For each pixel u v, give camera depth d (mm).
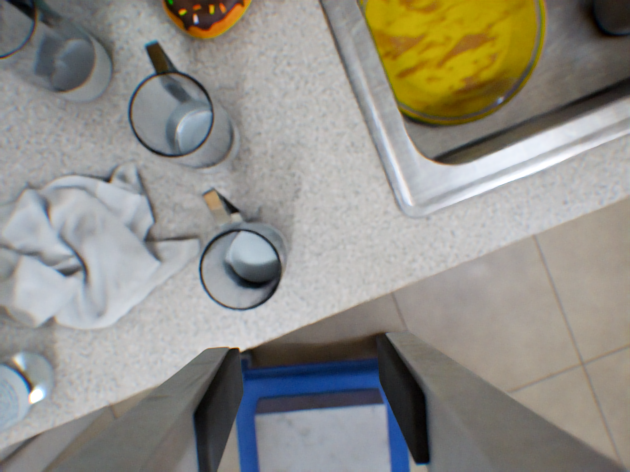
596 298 1461
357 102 513
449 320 1459
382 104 511
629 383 1480
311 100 512
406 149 515
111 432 56
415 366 73
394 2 694
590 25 707
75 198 504
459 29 698
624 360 1475
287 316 528
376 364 1255
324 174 518
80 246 501
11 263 505
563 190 523
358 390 1245
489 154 517
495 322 1461
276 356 1459
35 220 495
